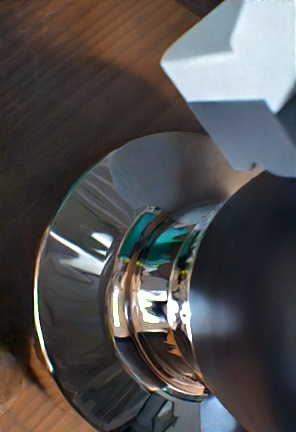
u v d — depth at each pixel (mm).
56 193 121
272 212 69
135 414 117
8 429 125
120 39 142
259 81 61
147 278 109
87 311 114
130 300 113
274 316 64
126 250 116
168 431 120
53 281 113
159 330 106
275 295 64
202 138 129
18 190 129
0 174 128
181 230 108
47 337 113
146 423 118
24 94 131
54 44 135
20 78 131
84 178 118
